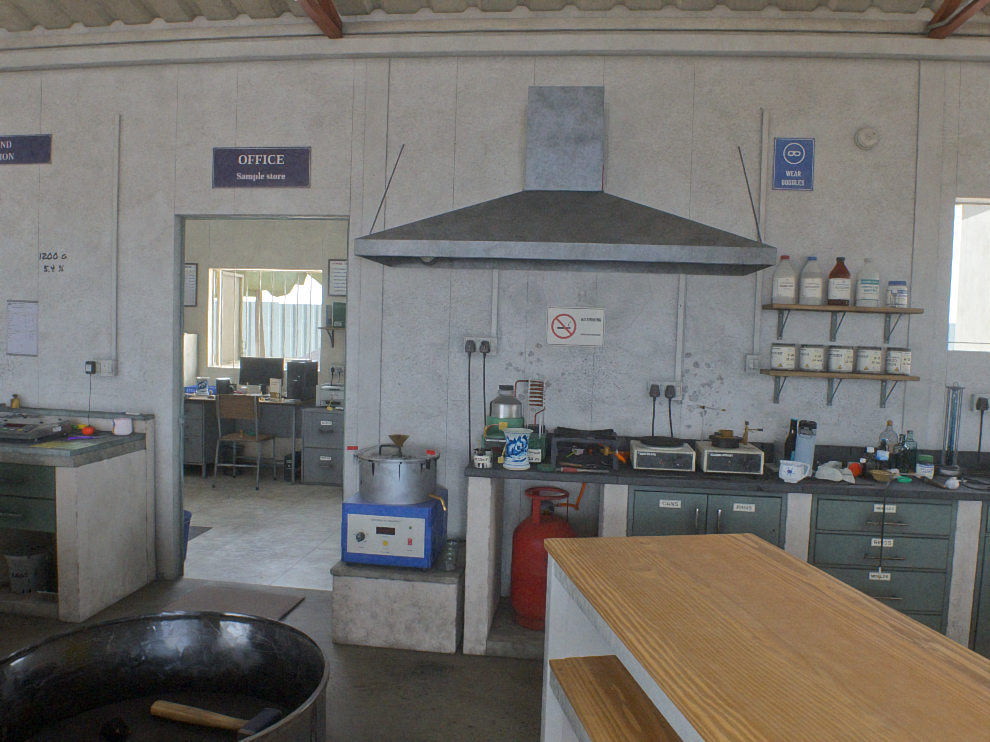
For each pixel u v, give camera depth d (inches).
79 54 155.72
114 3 150.15
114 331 161.01
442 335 153.19
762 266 129.48
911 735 41.39
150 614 58.20
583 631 80.53
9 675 49.29
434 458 137.86
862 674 49.30
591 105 133.26
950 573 121.60
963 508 120.77
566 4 146.20
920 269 141.26
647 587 66.15
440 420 154.27
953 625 122.00
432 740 103.47
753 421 146.95
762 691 46.79
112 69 158.32
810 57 141.53
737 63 143.32
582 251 124.10
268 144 155.16
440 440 154.51
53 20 156.25
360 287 154.61
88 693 55.39
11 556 142.98
